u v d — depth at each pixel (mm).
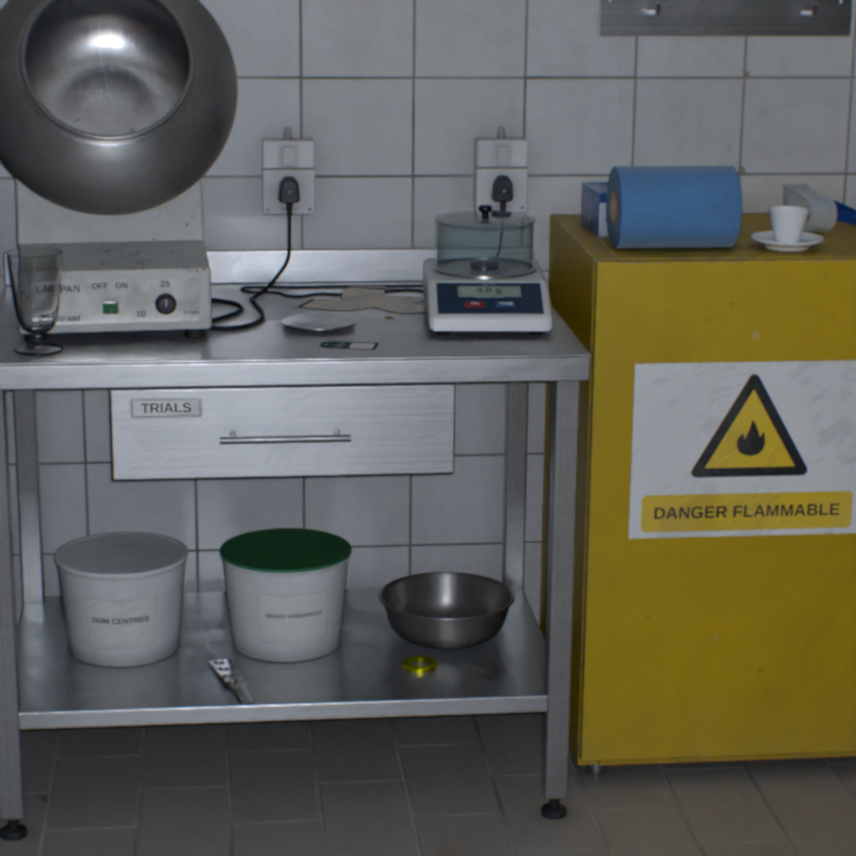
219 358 3089
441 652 3494
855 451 3378
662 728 3476
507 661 3458
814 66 3666
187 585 3802
